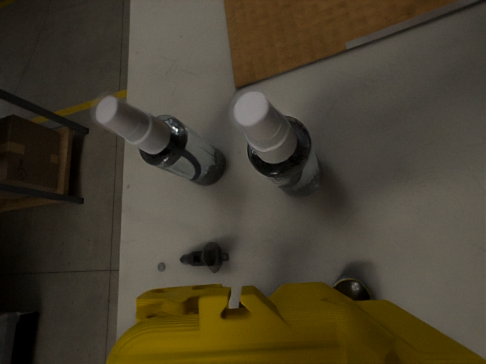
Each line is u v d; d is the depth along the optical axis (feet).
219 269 0.732
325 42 0.748
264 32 0.823
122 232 0.897
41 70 6.434
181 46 0.959
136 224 0.882
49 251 5.208
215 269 0.722
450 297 0.558
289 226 0.704
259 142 0.417
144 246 0.855
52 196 4.605
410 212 0.611
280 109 0.775
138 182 0.912
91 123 5.468
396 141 0.650
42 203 5.046
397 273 0.598
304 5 0.790
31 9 7.059
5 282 5.475
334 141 0.703
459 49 0.639
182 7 0.994
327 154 0.703
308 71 0.766
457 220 0.578
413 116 0.647
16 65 6.844
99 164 5.167
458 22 0.652
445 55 0.647
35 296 5.109
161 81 0.962
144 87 0.987
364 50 0.720
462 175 0.590
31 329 4.981
